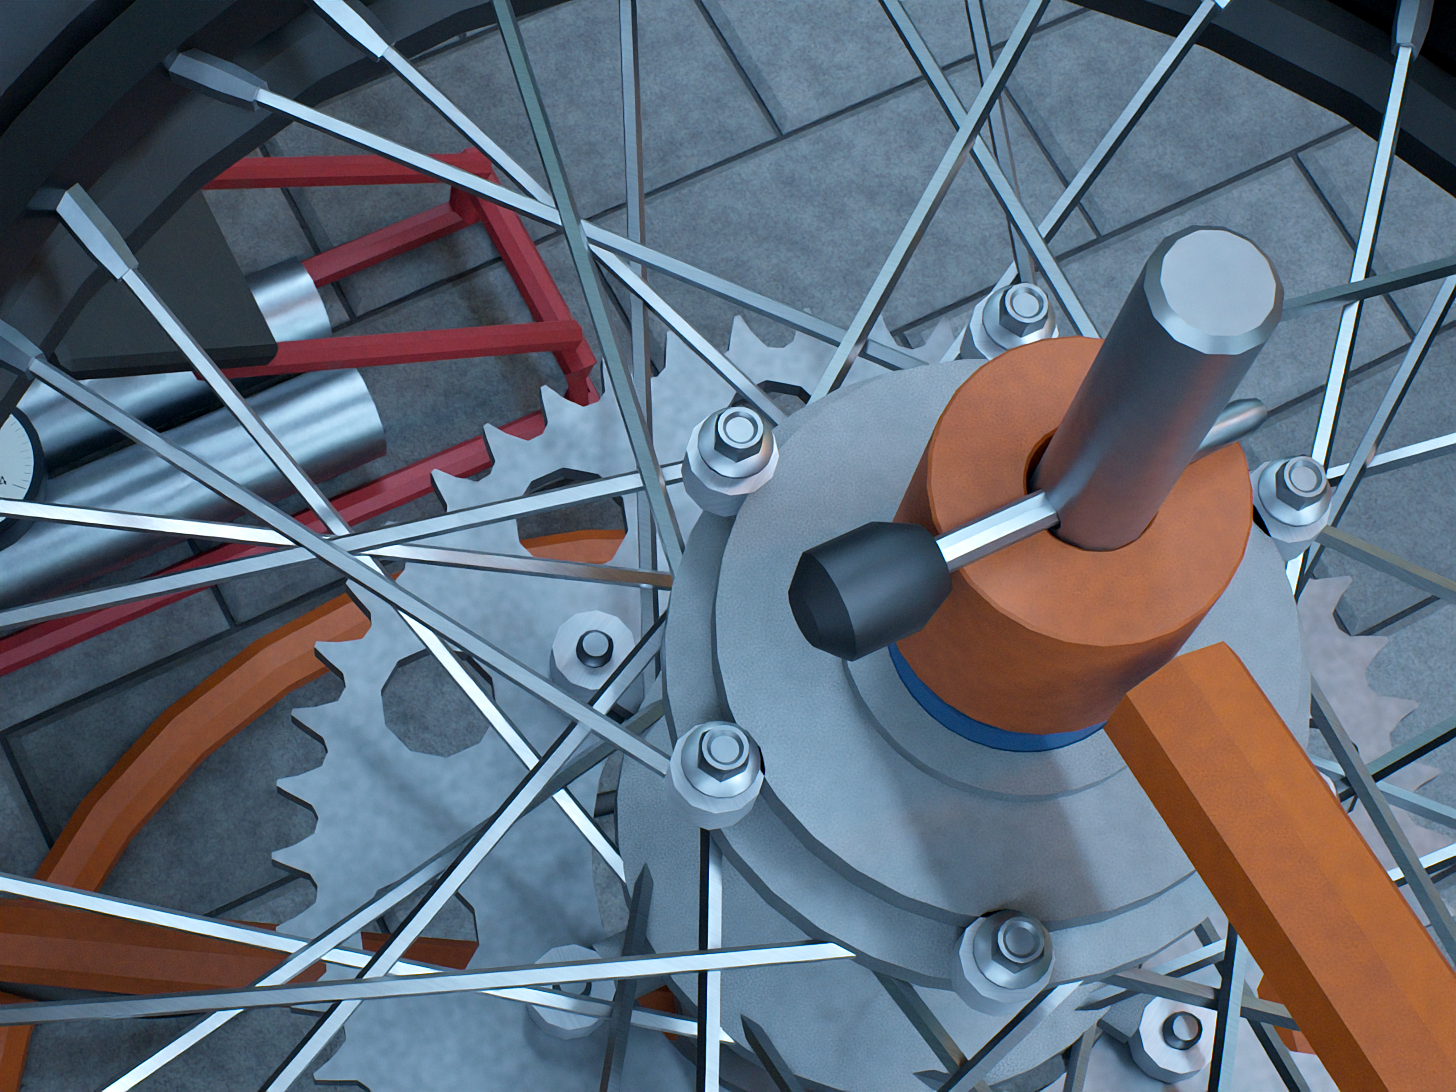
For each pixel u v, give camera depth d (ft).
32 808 3.785
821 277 4.088
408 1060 2.070
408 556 2.059
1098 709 1.592
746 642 1.702
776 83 4.207
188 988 2.574
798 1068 1.990
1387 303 4.119
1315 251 4.129
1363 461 2.094
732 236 4.109
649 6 4.253
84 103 2.041
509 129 4.168
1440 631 3.909
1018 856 1.656
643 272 2.145
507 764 2.157
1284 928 1.424
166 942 2.569
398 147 2.020
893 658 1.688
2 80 1.982
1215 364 1.303
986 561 1.502
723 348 4.041
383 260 4.056
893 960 1.688
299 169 3.671
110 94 2.052
